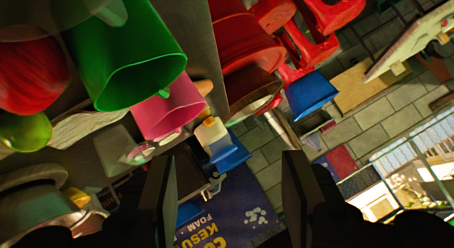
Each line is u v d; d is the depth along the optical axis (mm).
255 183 4806
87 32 371
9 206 731
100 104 412
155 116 549
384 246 110
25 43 368
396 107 4873
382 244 111
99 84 367
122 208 131
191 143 4907
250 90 1399
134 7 381
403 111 4862
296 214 131
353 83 4832
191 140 4913
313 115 4910
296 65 3823
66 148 783
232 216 4764
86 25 372
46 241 107
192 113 628
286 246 4640
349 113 4888
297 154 150
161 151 1166
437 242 102
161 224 124
